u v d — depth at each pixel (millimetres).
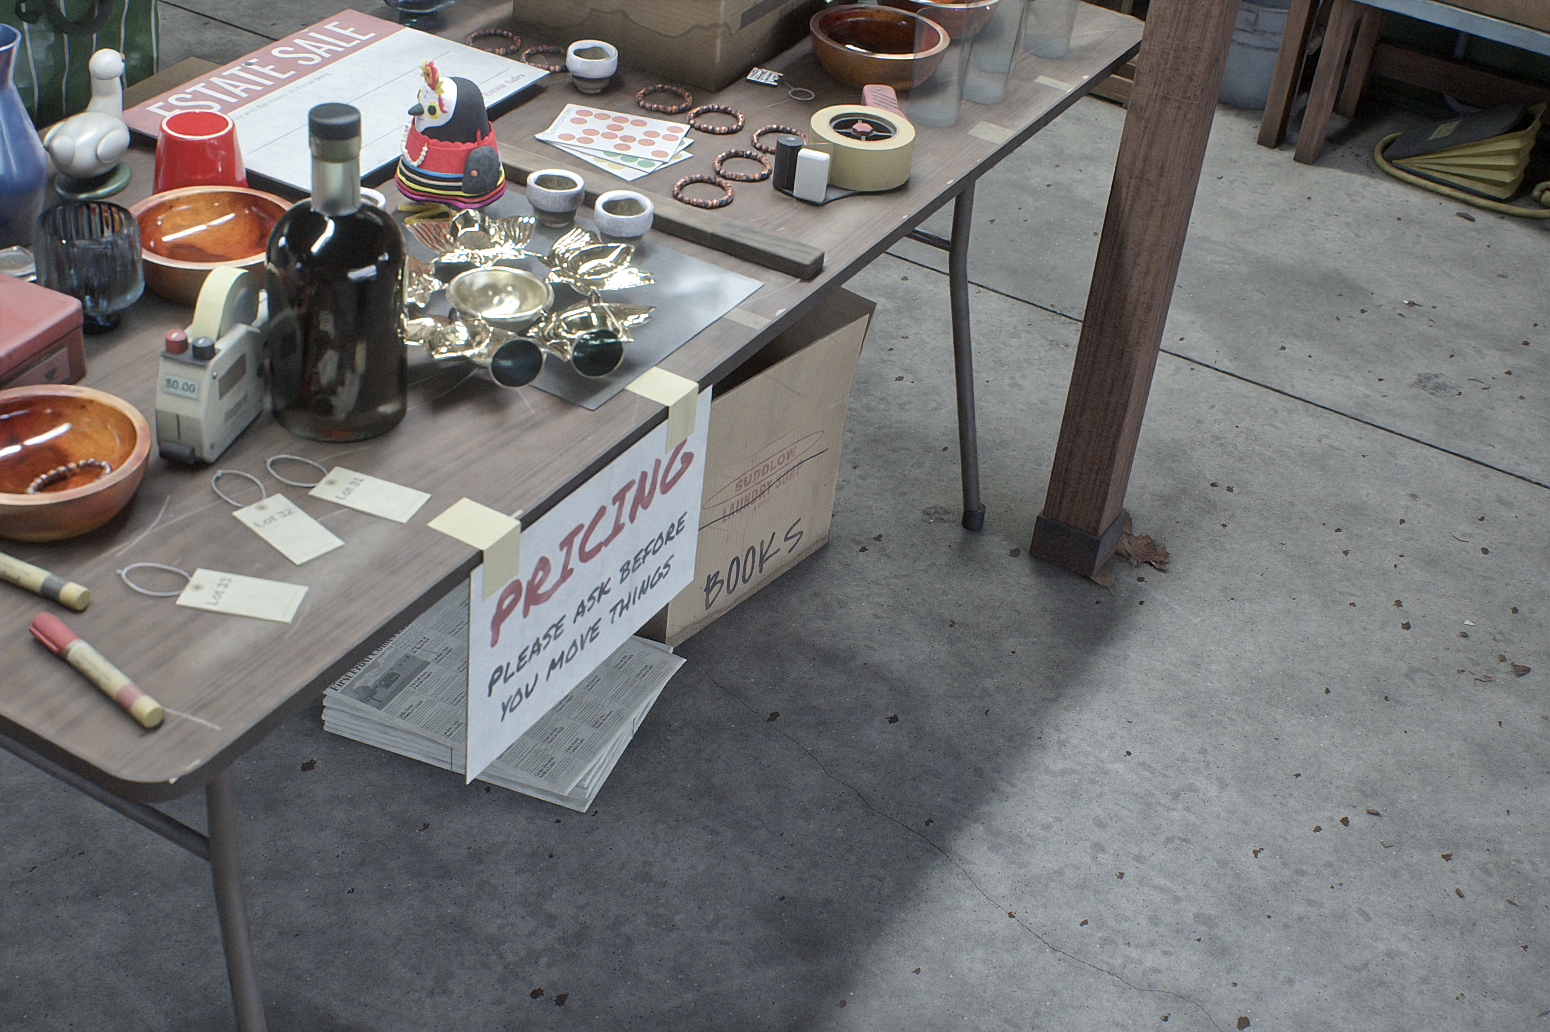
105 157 1996
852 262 2072
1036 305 3614
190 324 1845
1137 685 2759
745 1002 2234
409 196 1999
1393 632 2917
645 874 2378
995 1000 2273
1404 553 3086
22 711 1406
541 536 1689
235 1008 1785
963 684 2724
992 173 4039
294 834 2372
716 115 2330
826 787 2531
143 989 2162
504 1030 2168
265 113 2165
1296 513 3146
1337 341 3616
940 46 2434
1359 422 3392
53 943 2200
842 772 2557
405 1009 2177
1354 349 3598
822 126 2203
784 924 2335
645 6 2371
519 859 2377
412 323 1807
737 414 2580
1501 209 4134
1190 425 3328
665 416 1820
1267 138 4276
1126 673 2778
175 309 1864
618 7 2389
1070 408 2840
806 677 2702
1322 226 3998
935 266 3691
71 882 2274
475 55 2344
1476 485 3268
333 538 1602
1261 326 3632
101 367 1772
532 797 2464
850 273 2077
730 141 2277
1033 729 2662
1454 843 2562
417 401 1778
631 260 2024
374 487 1664
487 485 1685
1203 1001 2302
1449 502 3217
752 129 2309
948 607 2859
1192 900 2433
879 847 2454
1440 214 4103
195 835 1732
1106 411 2813
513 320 1842
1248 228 3955
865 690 2693
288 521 1614
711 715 2621
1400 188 4187
